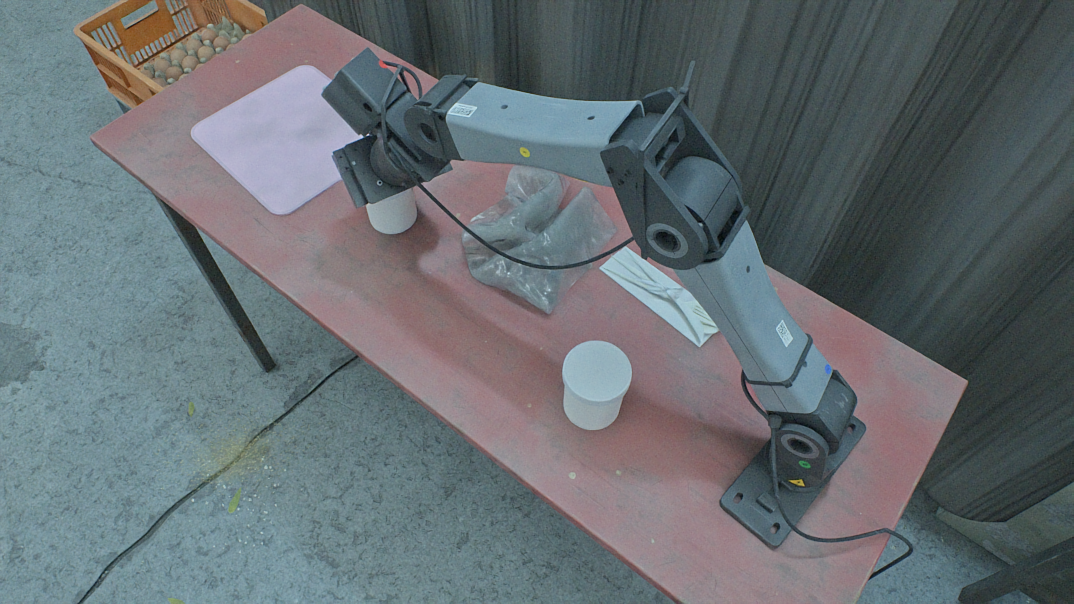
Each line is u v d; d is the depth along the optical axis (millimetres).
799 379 660
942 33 774
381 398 1663
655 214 570
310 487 1544
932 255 1014
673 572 739
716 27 936
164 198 1024
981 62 827
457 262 959
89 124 2168
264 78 1165
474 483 1552
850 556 748
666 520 769
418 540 1483
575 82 1183
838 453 743
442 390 854
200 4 1956
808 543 756
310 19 1253
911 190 1010
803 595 726
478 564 1457
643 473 798
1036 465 1141
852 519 770
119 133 1095
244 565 1451
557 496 784
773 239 1222
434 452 1590
